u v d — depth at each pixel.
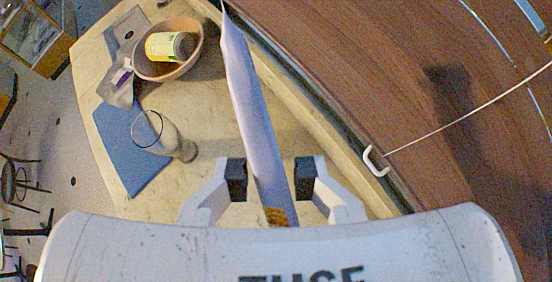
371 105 0.300
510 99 0.107
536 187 0.094
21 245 1.240
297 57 0.393
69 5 1.723
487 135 0.147
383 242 0.062
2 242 0.571
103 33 0.601
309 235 0.068
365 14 0.189
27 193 1.386
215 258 0.061
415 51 0.173
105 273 0.053
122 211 0.454
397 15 0.175
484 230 0.056
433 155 0.236
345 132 0.785
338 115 0.756
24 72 1.833
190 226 0.072
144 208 0.454
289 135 0.481
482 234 0.055
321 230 0.069
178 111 0.506
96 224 0.067
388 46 0.216
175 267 0.058
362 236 0.065
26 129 1.573
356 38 0.232
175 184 0.465
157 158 0.475
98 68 0.562
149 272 0.056
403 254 0.058
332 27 0.276
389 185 0.731
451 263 0.051
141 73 0.468
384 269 0.055
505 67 0.106
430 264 0.053
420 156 0.275
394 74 0.219
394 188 0.707
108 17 0.624
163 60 0.486
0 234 0.576
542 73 0.065
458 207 0.069
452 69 0.159
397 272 0.054
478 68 0.120
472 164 0.184
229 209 0.449
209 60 0.536
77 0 2.071
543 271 0.087
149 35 0.503
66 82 1.656
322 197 0.100
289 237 0.067
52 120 1.560
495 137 0.142
